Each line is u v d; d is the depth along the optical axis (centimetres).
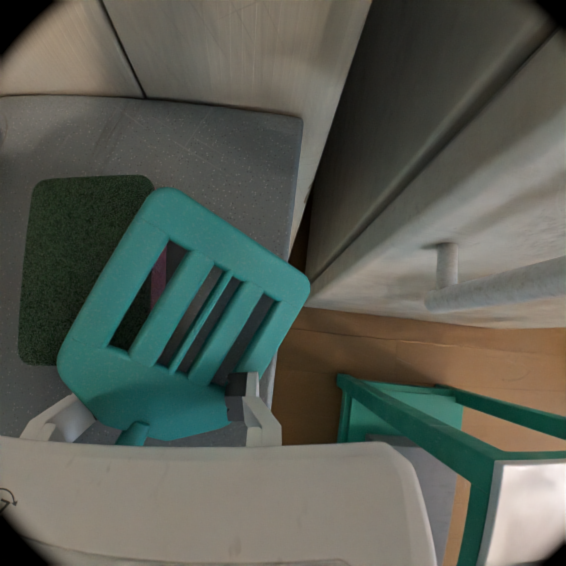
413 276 43.0
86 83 18.7
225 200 19.2
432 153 25.7
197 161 19.4
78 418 13.8
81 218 15.1
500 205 19.6
